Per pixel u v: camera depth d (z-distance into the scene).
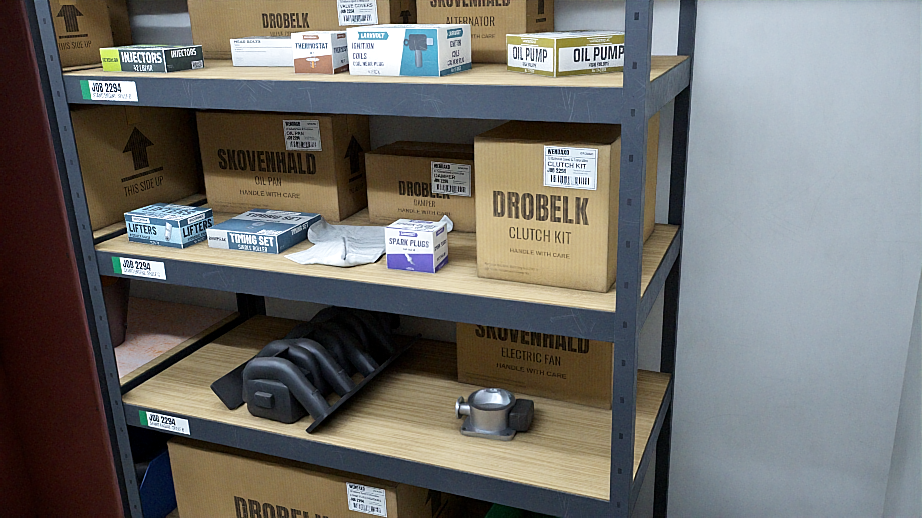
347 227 2.015
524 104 1.405
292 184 2.078
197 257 1.820
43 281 0.230
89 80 1.746
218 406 1.990
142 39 2.398
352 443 1.812
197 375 2.154
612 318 1.467
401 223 1.715
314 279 1.688
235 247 1.862
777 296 1.942
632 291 1.434
